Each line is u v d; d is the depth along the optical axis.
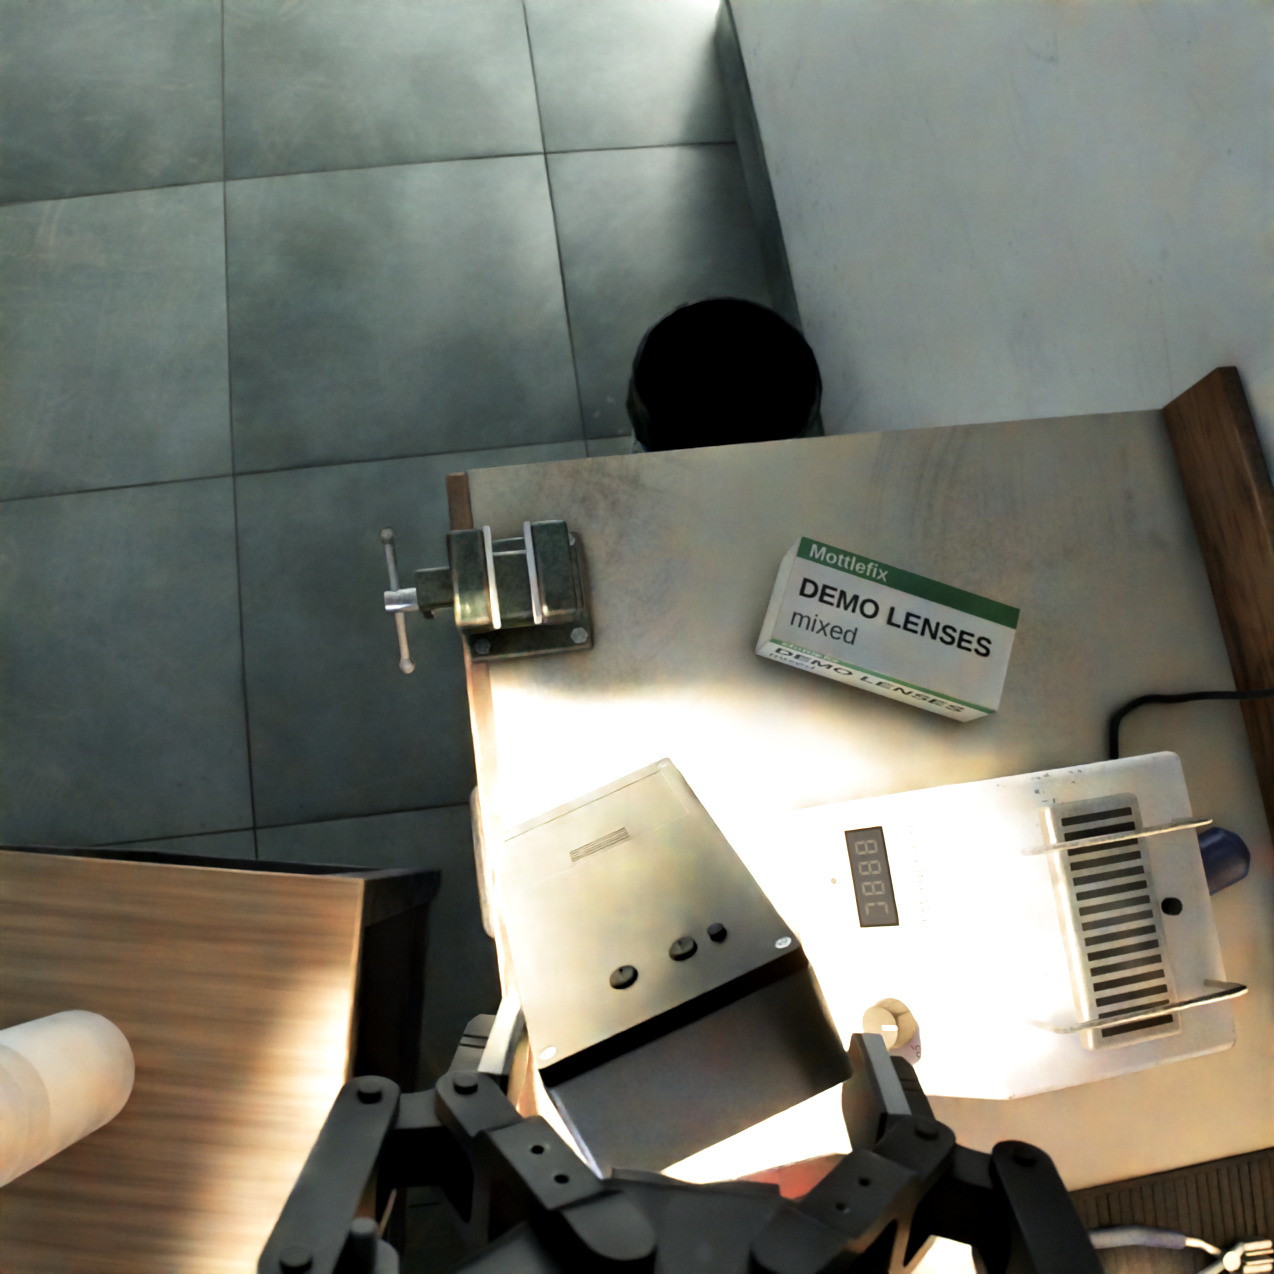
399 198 1.720
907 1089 0.220
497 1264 0.153
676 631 0.667
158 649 1.512
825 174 1.414
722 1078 0.222
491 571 0.595
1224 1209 0.600
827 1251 0.150
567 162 1.760
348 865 1.460
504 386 1.651
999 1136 0.606
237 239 1.681
